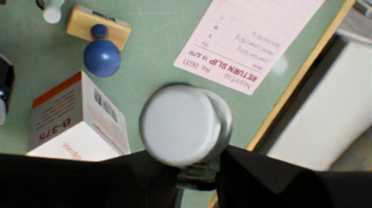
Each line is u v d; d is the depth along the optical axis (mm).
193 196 540
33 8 328
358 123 518
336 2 390
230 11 369
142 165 75
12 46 345
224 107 60
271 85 441
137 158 81
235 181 84
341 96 478
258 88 440
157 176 67
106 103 390
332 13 397
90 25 330
